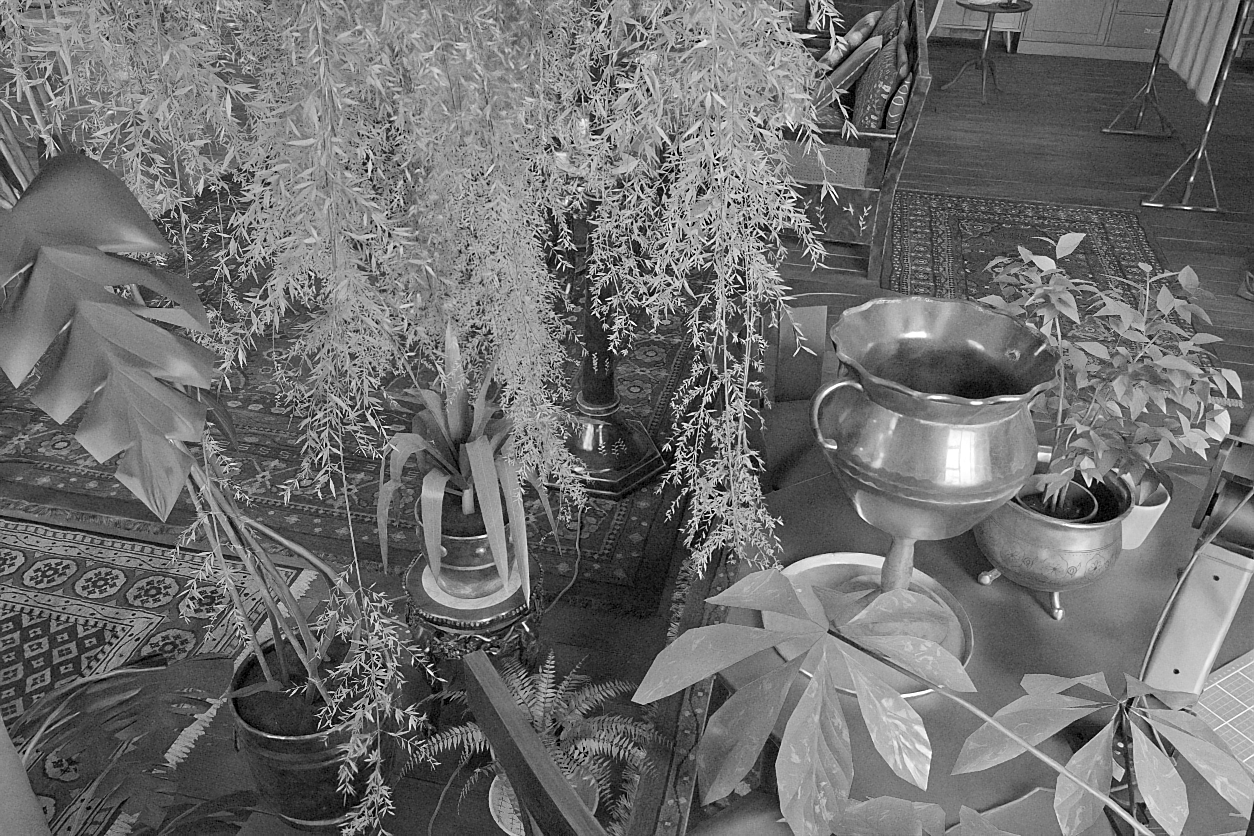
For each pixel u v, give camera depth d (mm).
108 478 3016
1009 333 1355
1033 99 6719
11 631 2487
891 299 1397
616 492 2962
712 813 2095
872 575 1593
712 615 2581
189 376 749
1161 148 5896
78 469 3051
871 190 4116
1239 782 624
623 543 2813
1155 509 1621
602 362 2910
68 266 730
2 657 2415
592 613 2592
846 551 1665
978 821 679
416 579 2158
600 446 2993
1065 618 1543
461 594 2097
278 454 3137
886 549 1671
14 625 2504
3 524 2828
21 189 1507
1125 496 1475
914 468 1246
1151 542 1700
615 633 2534
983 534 1510
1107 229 4812
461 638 2095
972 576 1619
